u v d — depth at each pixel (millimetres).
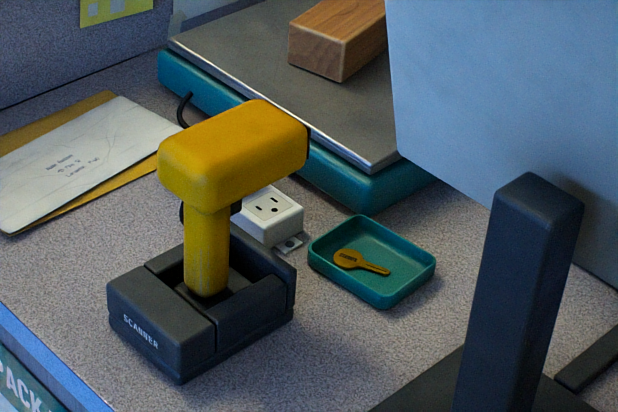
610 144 715
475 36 753
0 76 1228
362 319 1022
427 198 1170
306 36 1202
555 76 716
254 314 964
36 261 1055
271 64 1232
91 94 1286
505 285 772
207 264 945
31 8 1213
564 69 706
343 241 1101
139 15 1330
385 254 1091
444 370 966
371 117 1162
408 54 823
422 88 835
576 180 763
